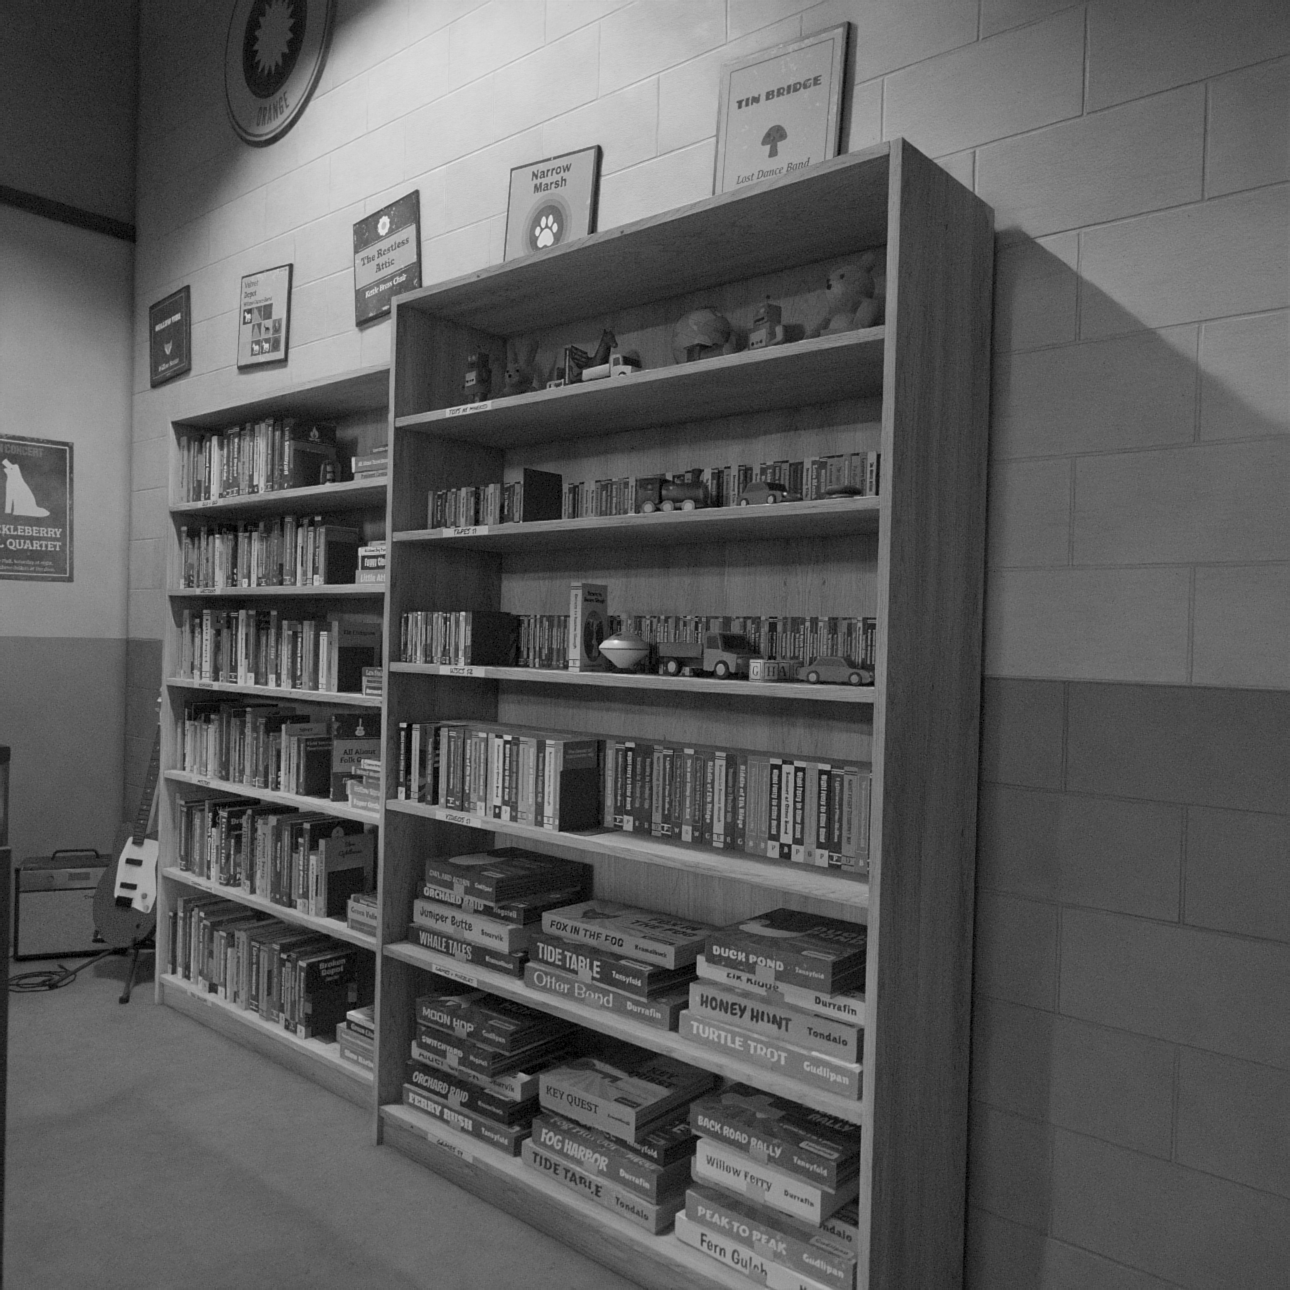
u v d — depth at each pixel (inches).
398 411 103.73
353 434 132.51
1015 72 79.08
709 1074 92.57
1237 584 69.16
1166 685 71.91
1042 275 77.63
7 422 162.37
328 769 124.51
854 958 75.60
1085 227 75.66
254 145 150.53
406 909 106.09
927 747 73.25
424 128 125.48
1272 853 67.73
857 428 86.23
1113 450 74.28
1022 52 78.74
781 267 90.21
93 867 160.69
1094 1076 74.75
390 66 129.98
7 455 162.41
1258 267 68.53
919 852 72.78
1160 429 72.29
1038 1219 77.23
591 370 90.11
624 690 102.54
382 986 104.18
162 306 167.98
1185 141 71.43
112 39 172.33
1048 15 77.51
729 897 94.18
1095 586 75.00
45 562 166.87
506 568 113.76
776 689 74.29
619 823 91.55
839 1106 70.74
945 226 73.12
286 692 121.74
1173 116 71.93
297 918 119.82
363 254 132.43
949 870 76.42
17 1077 117.75
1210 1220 69.87
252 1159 100.95
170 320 166.16
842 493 73.98
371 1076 111.11
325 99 139.23
